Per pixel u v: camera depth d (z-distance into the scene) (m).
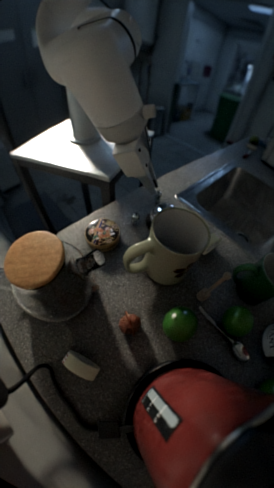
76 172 0.485
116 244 0.373
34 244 0.218
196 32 2.444
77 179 0.509
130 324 0.254
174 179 0.547
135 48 0.147
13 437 0.110
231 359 0.261
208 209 0.726
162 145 2.617
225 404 0.096
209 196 0.624
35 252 0.211
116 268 0.347
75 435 0.173
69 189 1.789
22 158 0.513
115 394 0.219
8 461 0.080
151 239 0.262
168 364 0.236
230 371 0.248
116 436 0.157
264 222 0.711
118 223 0.416
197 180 0.560
